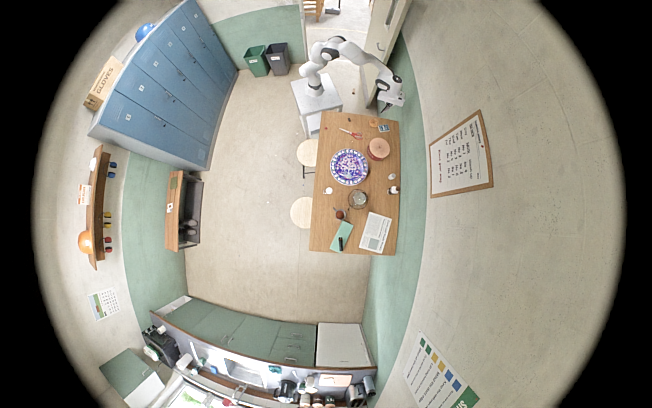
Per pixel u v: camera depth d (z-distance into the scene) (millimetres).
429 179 914
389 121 1351
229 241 2048
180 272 1893
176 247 1588
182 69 942
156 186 1414
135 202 1090
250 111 2081
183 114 1257
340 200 1331
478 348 338
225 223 2051
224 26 1069
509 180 354
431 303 743
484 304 398
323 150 1335
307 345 1524
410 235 1124
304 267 2062
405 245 1186
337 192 1331
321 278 2064
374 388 967
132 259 1019
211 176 2056
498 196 410
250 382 1133
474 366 309
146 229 1281
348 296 2066
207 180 2054
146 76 554
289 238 2064
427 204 931
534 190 249
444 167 746
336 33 2137
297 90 1341
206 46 1081
